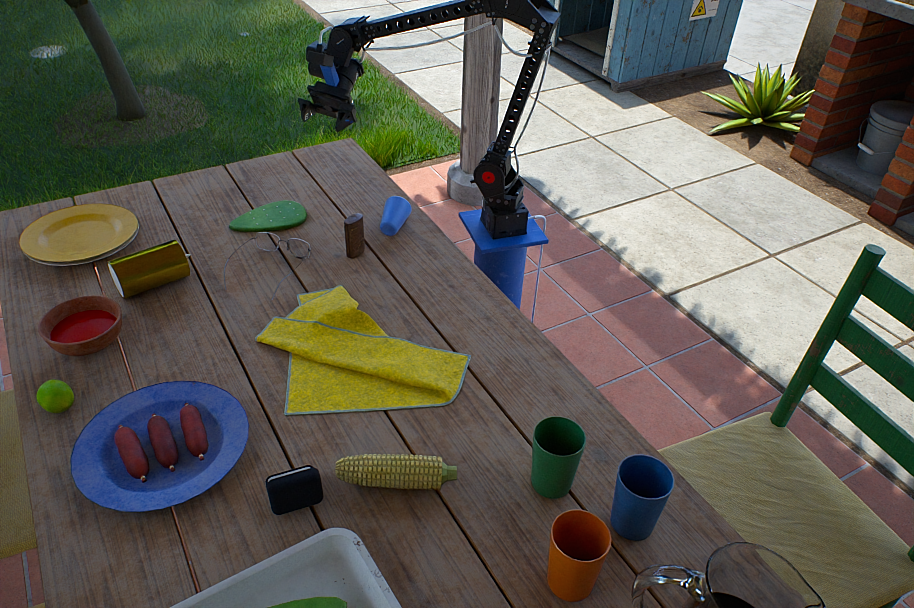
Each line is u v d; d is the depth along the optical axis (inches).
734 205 124.50
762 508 55.16
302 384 47.70
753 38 190.00
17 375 47.68
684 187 128.76
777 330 99.34
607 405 47.23
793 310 102.82
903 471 81.36
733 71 172.06
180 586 36.75
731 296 104.87
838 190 129.89
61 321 50.11
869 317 102.24
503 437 44.86
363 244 59.09
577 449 40.92
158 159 130.54
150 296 54.34
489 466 43.11
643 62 158.16
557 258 110.79
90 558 37.80
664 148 140.15
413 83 160.68
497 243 68.94
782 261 112.26
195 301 54.05
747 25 197.83
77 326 49.78
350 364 48.67
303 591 36.59
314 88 65.06
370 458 40.96
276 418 45.48
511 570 37.96
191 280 55.98
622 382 90.65
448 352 50.51
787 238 117.05
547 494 41.22
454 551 38.70
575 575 34.80
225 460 42.05
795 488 56.70
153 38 175.08
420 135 140.30
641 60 157.52
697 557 38.92
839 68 125.80
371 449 43.81
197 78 157.94
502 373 49.19
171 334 51.17
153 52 167.87
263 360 49.44
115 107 145.10
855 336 54.16
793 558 51.99
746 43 186.98
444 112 150.03
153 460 42.52
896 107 129.29
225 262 57.91
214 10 192.59
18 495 54.03
